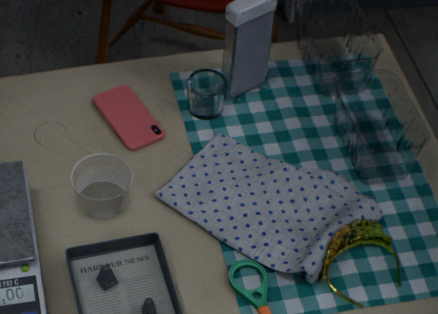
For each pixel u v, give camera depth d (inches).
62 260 61.19
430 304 59.65
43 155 65.85
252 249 60.94
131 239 60.90
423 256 61.57
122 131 66.51
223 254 61.46
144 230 62.48
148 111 67.56
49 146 66.29
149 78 69.90
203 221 62.14
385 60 71.44
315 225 62.11
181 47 123.67
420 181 64.95
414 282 60.48
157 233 60.91
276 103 68.60
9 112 68.03
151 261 61.03
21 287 56.95
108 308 59.17
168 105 68.43
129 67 70.51
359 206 61.53
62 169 65.18
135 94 68.50
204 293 59.95
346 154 66.10
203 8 102.69
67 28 125.60
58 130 67.09
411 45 124.97
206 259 61.31
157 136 66.28
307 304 59.54
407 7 129.12
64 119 67.65
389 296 59.90
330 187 63.79
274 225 61.73
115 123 66.91
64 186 64.39
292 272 59.32
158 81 69.74
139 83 69.61
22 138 66.69
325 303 59.58
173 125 67.39
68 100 68.66
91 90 69.20
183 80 69.77
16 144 66.39
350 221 60.53
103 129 67.15
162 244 61.90
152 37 124.67
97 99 68.16
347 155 66.05
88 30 125.38
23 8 127.90
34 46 123.70
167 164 65.46
